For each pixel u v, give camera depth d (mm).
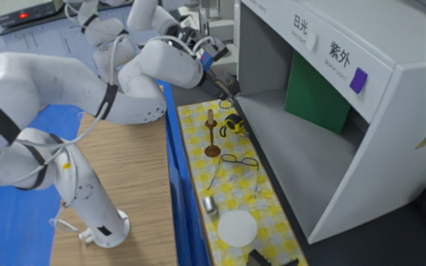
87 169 554
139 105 467
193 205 1700
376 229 682
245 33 926
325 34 436
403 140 415
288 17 551
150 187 866
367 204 583
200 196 788
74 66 405
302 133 941
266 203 766
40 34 2239
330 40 426
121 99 442
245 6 856
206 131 998
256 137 957
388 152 426
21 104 302
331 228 620
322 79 848
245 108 1051
